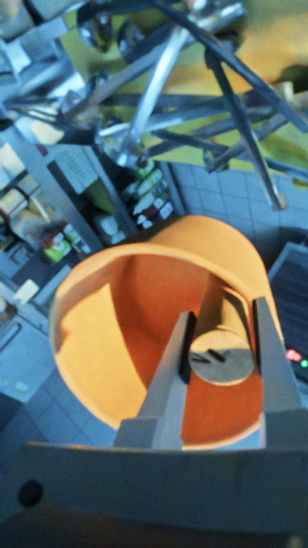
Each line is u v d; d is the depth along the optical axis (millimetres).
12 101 885
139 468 53
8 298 1341
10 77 685
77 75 605
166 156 612
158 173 1733
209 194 2012
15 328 1480
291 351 1273
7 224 1859
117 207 1608
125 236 1824
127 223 1694
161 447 74
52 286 4149
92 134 759
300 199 1544
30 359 1614
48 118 834
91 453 61
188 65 410
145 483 50
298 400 67
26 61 641
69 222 1369
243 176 1685
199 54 385
